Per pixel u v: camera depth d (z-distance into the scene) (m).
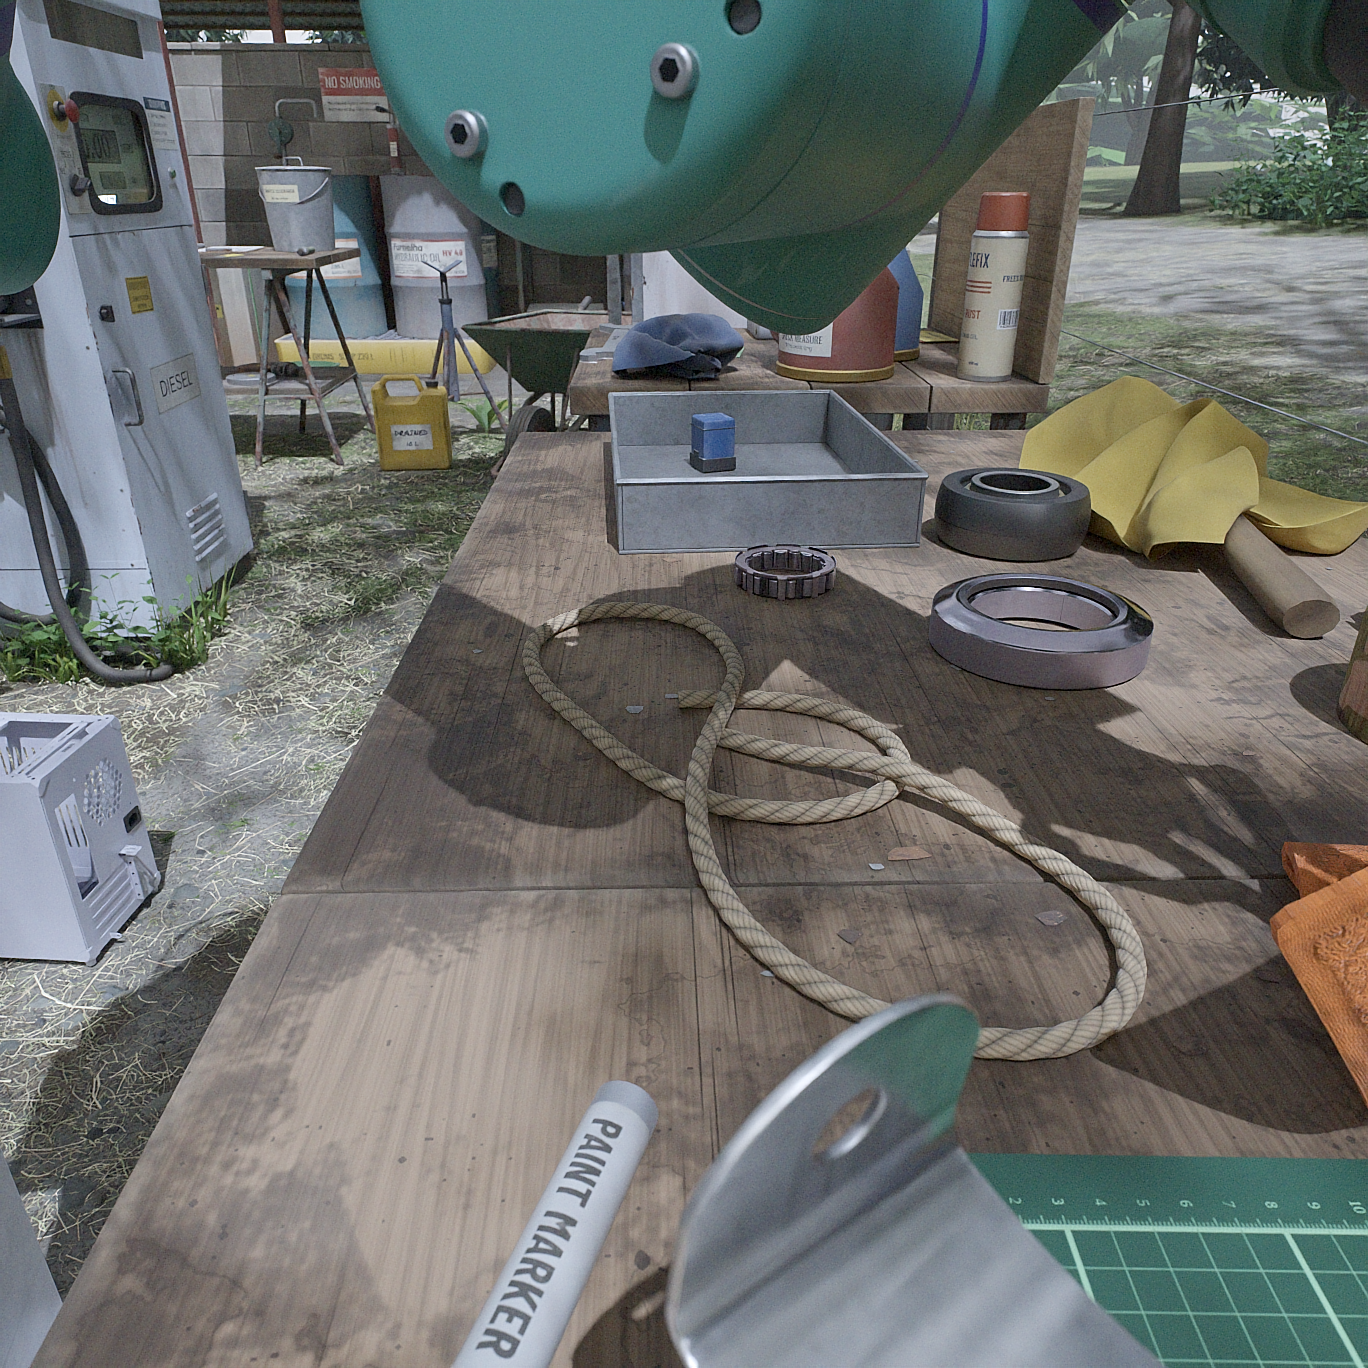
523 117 0.200
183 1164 0.261
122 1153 1.280
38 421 2.364
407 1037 0.299
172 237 2.669
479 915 0.349
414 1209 0.249
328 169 4.204
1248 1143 0.267
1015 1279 0.112
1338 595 0.619
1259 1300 0.226
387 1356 0.218
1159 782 0.427
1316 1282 0.230
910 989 0.317
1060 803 0.412
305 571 3.174
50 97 2.131
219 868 1.808
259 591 3.019
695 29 0.181
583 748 0.451
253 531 3.532
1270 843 0.388
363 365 6.315
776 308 0.364
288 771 2.103
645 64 0.186
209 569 2.737
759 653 0.542
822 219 0.274
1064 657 0.493
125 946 1.624
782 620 0.583
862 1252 0.111
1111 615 0.538
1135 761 0.442
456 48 0.201
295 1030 0.302
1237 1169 0.256
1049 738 0.460
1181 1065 0.290
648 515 0.673
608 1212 0.235
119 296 2.402
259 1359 0.218
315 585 3.065
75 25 2.312
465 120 0.201
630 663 0.530
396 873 0.370
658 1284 0.233
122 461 2.411
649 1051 0.295
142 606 2.563
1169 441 0.749
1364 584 0.636
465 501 3.866
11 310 2.256
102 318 2.316
